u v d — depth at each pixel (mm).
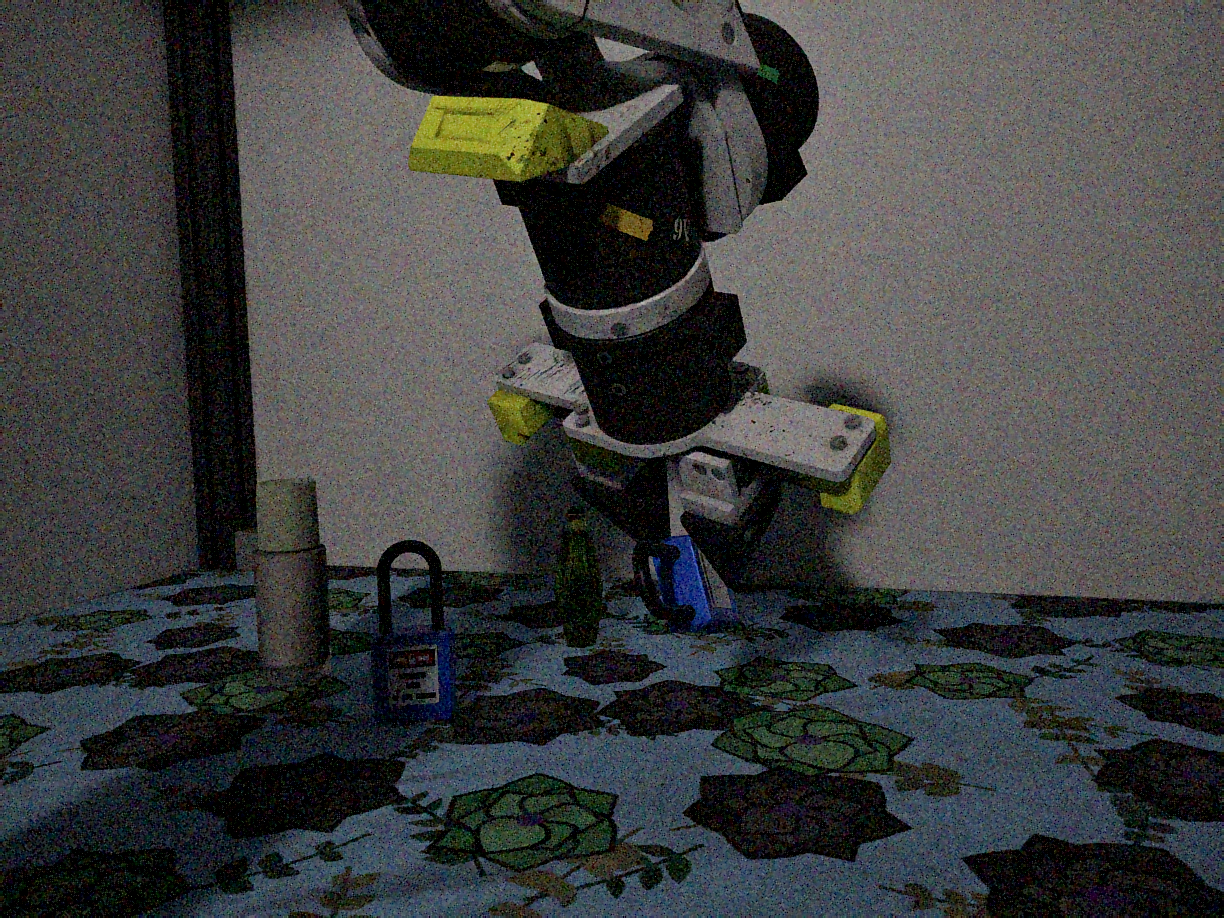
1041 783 378
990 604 666
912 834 339
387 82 807
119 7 778
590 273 292
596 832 346
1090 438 666
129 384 789
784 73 322
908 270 693
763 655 559
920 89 679
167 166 829
